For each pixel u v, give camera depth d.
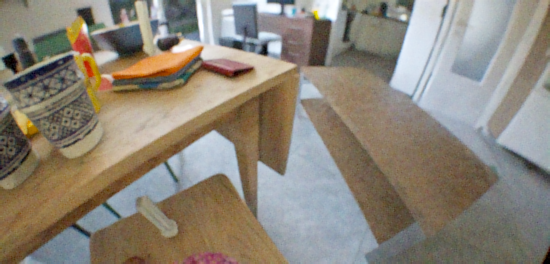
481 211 0.683
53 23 1.030
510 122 0.928
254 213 0.736
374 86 1.060
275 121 0.520
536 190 0.656
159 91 0.271
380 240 0.555
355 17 3.069
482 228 0.598
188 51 0.350
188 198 0.415
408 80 1.822
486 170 0.467
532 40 0.694
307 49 1.877
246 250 0.324
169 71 0.255
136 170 0.228
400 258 0.594
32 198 0.092
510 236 0.492
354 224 0.762
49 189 0.105
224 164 1.069
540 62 0.615
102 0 1.411
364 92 0.975
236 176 1.001
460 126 1.462
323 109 1.318
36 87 0.089
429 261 0.550
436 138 0.643
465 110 1.435
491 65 1.080
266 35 2.210
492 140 1.253
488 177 0.438
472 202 0.372
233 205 0.410
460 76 1.331
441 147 0.594
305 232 0.744
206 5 2.523
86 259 0.496
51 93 0.102
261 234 0.354
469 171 0.476
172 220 0.332
